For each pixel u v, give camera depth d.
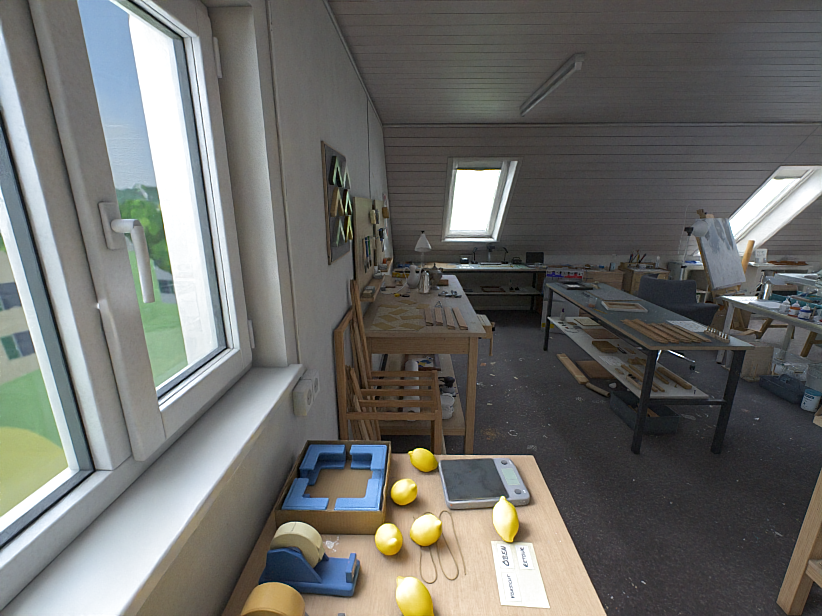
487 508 0.992
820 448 2.655
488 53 2.192
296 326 1.197
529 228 5.444
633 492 2.250
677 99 3.152
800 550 1.521
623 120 3.921
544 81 2.687
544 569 0.826
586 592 0.776
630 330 2.658
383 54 2.204
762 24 1.847
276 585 0.654
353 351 2.038
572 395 3.403
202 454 0.737
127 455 0.646
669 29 1.898
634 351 3.296
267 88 0.979
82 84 0.533
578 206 5.071
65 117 0.511
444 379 2.928
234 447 0.758
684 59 2.287
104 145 0.571
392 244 5.773
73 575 0.495
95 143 0.555
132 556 0.522
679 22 1.825
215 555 0.732
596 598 0.765
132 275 0.628
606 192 4.859
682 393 2.557
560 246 5.778
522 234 5.554
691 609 1.598
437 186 4.800
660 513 2.097
